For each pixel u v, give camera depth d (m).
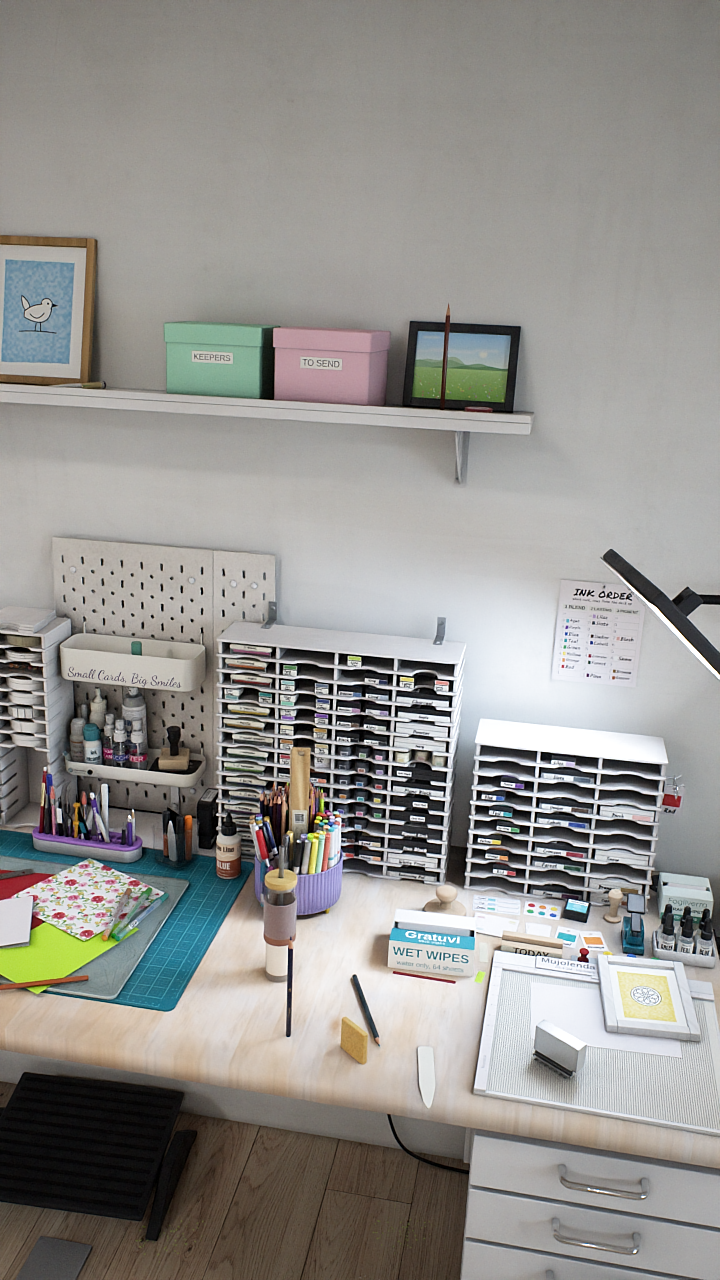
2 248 1.963
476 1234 1.547
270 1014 1.627
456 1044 1.579
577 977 1.727
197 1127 2.419
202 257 1.914
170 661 2.016
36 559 2.140
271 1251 2.116
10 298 1.969
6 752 2.223
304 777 1.788
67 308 1.953
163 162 1.879
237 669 1.956
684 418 1.846
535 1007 1.656
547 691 2.029
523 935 1.804
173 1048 1.545
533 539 1.952
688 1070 1.536
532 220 1.800
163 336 1.967
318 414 1.765
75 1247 2.097
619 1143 1.439
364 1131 2.386
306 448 1.979
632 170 1.752
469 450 1.927
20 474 2.094
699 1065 1.546
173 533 2.073
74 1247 2.097
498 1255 1.551
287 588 2.063
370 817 1.991
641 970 1.737
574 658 1.998
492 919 1.895
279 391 1.790
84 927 1.807
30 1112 2.315
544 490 1.924
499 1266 1.556
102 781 2.231
